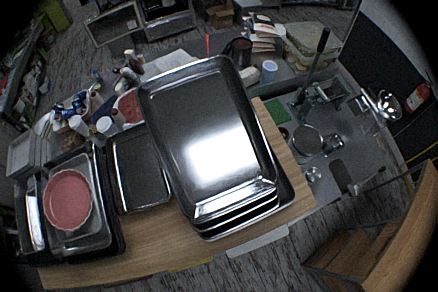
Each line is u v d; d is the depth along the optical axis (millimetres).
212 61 626
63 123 1176
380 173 1825
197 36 2679
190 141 672
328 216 1713
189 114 669
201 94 671
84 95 1181
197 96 670
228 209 651
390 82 1597
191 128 671
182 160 670
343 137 1086
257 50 1326
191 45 1407
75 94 1202
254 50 1327
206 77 671
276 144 939
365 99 974
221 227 770
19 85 1984
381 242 802
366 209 1696
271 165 655
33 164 885
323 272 1100
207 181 682
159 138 642
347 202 1745
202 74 667
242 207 731
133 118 1083
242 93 640
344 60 2189
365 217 1666
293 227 1703
